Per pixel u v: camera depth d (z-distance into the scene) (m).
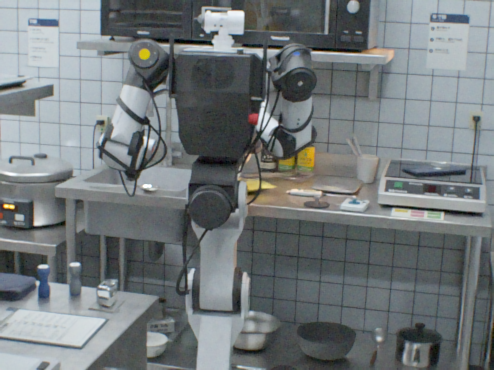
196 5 3.035
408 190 2.878
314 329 3.351
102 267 3.662
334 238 3.471
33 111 1.902
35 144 3.698
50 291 1.965
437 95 3.252
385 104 3.306
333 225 3.460
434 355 3.172
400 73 3.267
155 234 3.092
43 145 3.690
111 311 1.851
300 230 3.497
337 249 3.478
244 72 2.285
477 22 3.159
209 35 3.047
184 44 3.057
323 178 3.239
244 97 2.303
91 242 3.736
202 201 2.353
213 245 2.621
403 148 3.326
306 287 3.544
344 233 3.456
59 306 1.874
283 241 3.525
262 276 3.580
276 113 3.416
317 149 3.408
